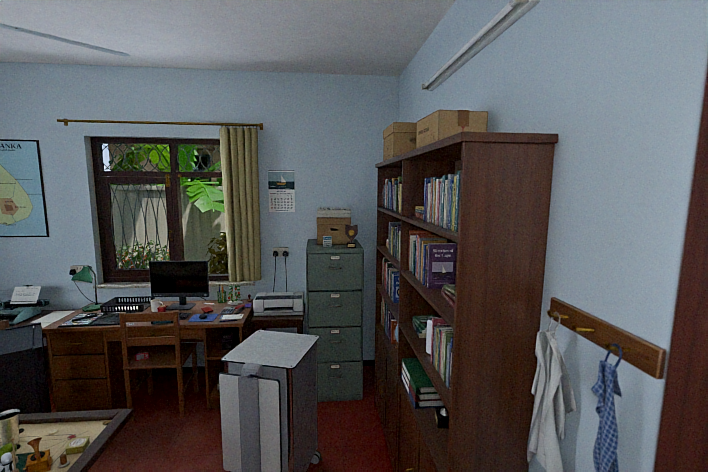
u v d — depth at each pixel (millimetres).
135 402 3221
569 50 1144
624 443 948
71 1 2123
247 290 3672
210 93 3384
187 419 2994
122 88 3307
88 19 2354
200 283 3347
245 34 2571
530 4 1310
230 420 2040
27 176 3322
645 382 885
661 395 844
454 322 1275
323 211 3253
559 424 1131
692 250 601
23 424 1867
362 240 3714
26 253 3424
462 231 1220
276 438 1993
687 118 780
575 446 1130
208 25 2430
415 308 2163
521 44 1413
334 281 3108
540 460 1173
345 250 3077
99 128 3335
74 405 2994
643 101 885
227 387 2015
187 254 5618
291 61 3125
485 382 1306
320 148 3548
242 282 3645
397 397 2232
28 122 3272
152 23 2406
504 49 1542
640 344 877
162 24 2420
